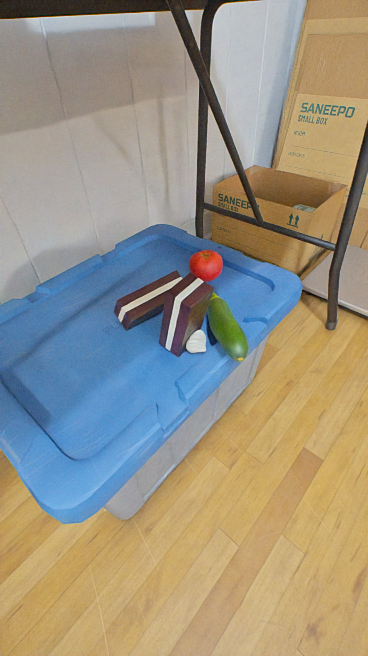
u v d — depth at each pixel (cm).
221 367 45.5
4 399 42.6
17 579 52.7
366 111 101.6
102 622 48.5
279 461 64.6
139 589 51.1
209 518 57.8
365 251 111.1
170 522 57.6
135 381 45.6
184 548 54.7
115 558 54.2
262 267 61.9
